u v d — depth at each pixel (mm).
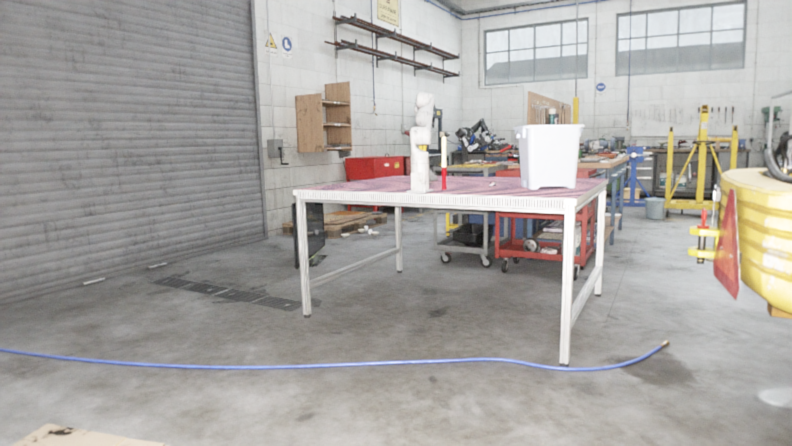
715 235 1933
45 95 3587
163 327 2928
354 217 6189
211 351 2567
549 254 3763
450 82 10304
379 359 2435
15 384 2190
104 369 2356
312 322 2978
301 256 3000
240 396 2089
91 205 3951
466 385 2146
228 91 5154
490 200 2299
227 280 3975
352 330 2832
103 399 2062
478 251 4135
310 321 2996
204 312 3196
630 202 6828
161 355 2521
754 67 8139
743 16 8158
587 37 9487
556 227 4705
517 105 10318
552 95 9929
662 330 2680
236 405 2014
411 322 2937
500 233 4751
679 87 8770
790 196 1322
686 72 8675
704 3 8358
